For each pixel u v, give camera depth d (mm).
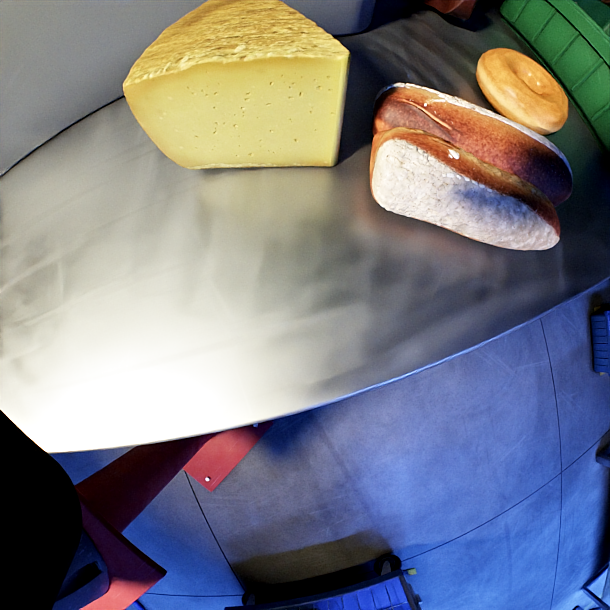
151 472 490
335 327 147
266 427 933
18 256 149
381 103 132
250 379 142
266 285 150
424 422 956
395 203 129
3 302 143
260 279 150
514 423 955
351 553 865
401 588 668
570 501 882
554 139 175
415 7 199
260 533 874
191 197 157
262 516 888
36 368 138
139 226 153
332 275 151
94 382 139
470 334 148
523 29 184
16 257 149
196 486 899
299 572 844
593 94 151
